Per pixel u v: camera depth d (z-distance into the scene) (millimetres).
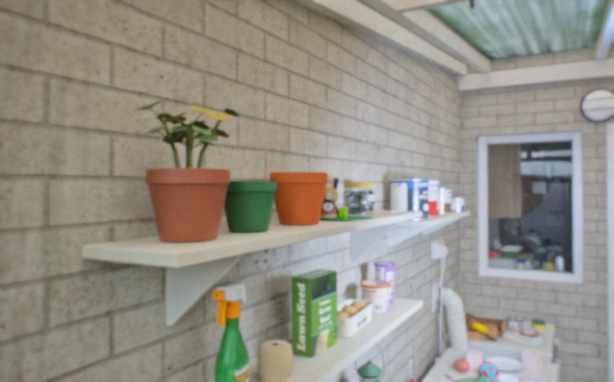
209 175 758
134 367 831
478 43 2555
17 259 657
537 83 3002
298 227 1051
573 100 2916
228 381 871
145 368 852
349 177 1633
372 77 1828
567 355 2927
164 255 658
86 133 751
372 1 1360
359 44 1718
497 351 2534
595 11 1986
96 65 768
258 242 816
